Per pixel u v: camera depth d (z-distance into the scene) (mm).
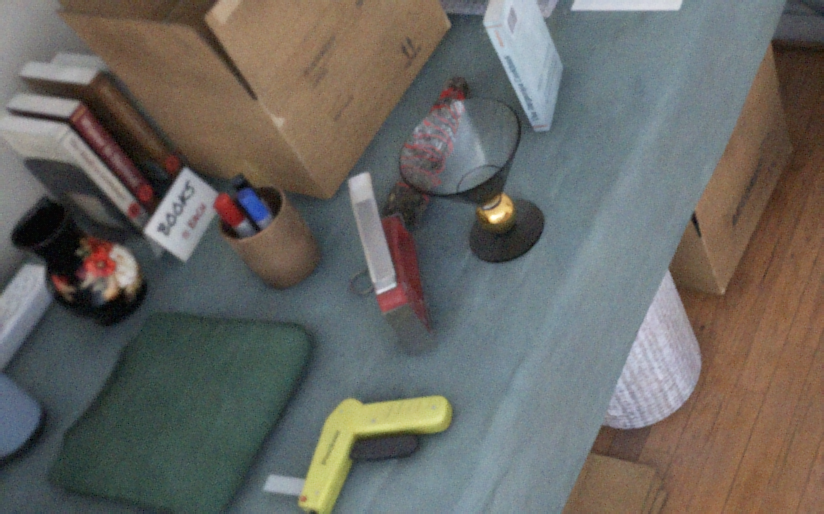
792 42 2405
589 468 1910
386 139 1437
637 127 1328
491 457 1118
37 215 1302
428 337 1195
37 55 1486
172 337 1286
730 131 1541
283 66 1290
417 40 1486
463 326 1217
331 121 1373
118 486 1168
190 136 1418
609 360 1318
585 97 1383
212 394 1198
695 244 1978
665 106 1351
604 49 1428
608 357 1314
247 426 1167
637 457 1925
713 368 1990
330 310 1285
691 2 1437
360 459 1133
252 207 1243
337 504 1124
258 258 1273
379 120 1449
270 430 1184
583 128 1352
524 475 1177
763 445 1874
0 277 1487
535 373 1169
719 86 1482
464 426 1139
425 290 1250
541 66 1353
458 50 1506
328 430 1149
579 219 1265
